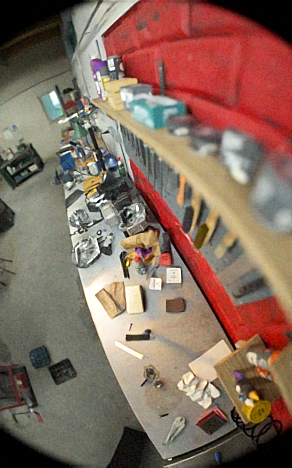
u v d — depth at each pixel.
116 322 0.804
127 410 1.041
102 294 0.884
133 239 0.985
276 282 0.126
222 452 0.291
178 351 0.687
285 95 0.113
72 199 1.361
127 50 0.357
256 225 0.153
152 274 0.930
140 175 1.094
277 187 0.110
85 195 1.356
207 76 0.210
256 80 0.136
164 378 0.617
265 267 0.137
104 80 0.451
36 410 0.957
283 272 0.121
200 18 0.109
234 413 0.433
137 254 0.965
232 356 0.384
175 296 0.846
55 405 1.037
